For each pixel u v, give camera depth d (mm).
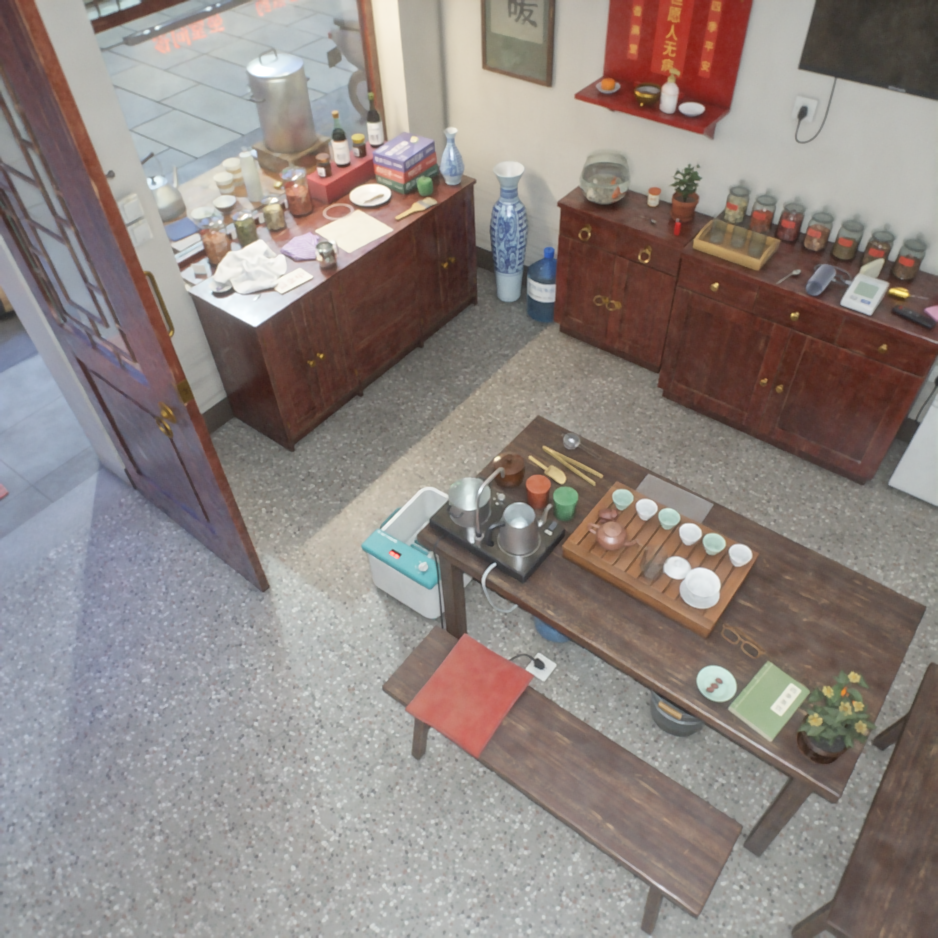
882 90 2903
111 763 2799
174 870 2555
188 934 2430
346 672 3013
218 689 2980
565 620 2314
